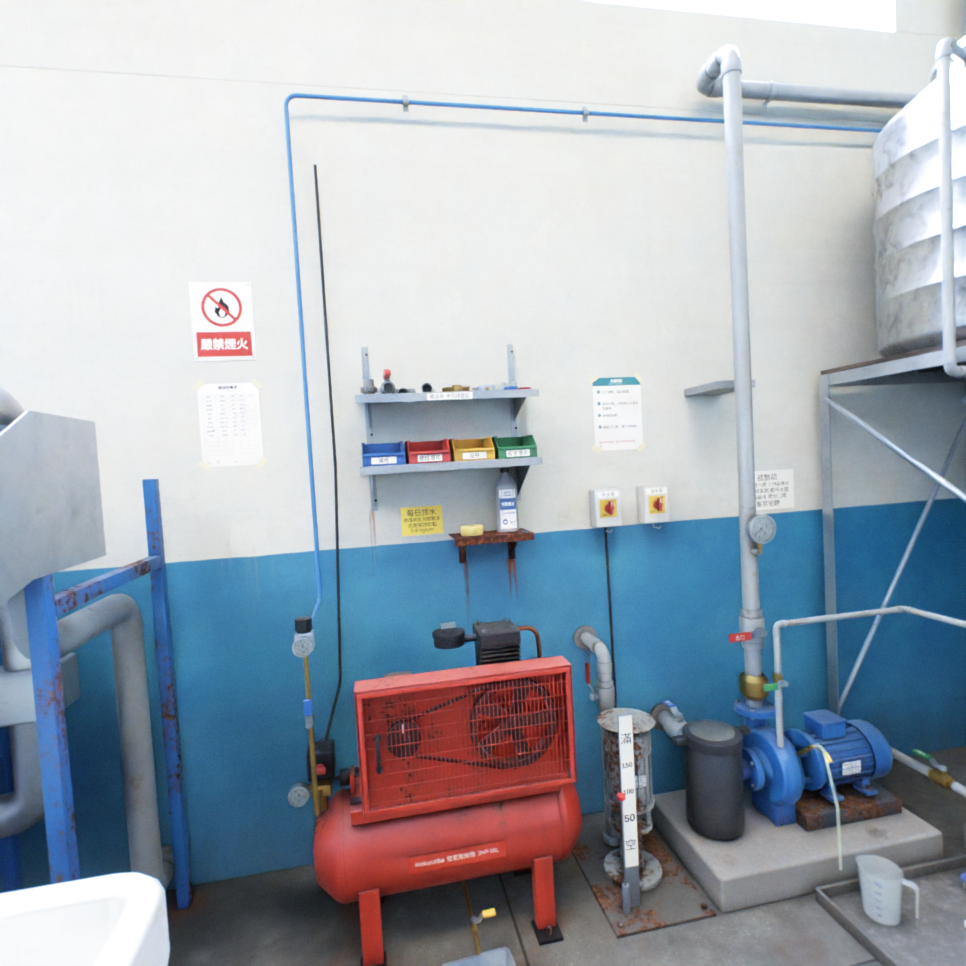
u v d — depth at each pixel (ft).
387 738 5.375
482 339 7.281
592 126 7.463
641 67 7.563
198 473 6.699
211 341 6.670
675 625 7.919
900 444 8.516
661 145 7.652
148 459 6.594
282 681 6.954
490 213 7.248
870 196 8.282
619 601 7.750
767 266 8.007
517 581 7.471
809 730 7.072
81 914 3.357
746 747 6.916
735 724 8.146
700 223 7.795
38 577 3.982
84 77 6.346
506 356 7.347
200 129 6.584
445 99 7.096
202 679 6.781
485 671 5.537
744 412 6.918
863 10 8.748
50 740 4.091
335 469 6.879
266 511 6.856
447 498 7.263
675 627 7.920
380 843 5.570
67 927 3.345
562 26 7.345
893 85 8.295
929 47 8.388
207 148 6.605
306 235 6.840
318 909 6.357
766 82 7.580
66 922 3.343
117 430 6.523
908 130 6.590
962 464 8.739
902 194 6.721
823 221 8.151
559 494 7.541
